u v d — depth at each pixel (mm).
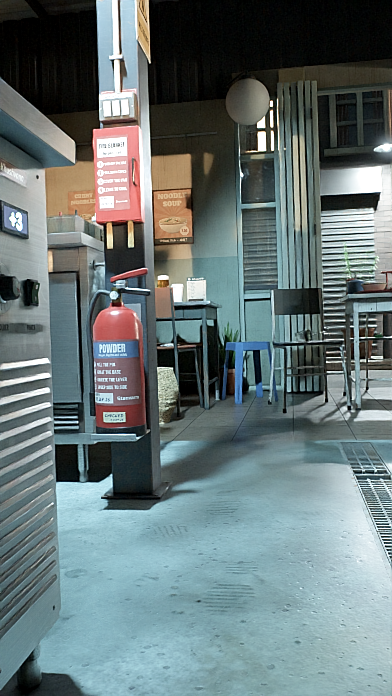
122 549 1536
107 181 1966
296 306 4415
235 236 5425
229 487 2114
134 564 1433
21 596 807
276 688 915
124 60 2002
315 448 2748
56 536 973
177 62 5531
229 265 5439
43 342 917
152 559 1462
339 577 1319
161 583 1319
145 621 1145
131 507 1907
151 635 1091
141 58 2037
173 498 1996
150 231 2098
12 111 746
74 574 1383
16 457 816
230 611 1176
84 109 5649
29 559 832
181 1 5488
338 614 1147
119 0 1999
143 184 1995
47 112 5704
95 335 1877
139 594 1266
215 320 4840
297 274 5049
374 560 1407
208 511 1839
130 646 1054
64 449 2919
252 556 1460
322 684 921
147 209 2063
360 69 5227
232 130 5406
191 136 5463
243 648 1035
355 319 3947
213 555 1475
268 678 942
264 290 5467
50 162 942
